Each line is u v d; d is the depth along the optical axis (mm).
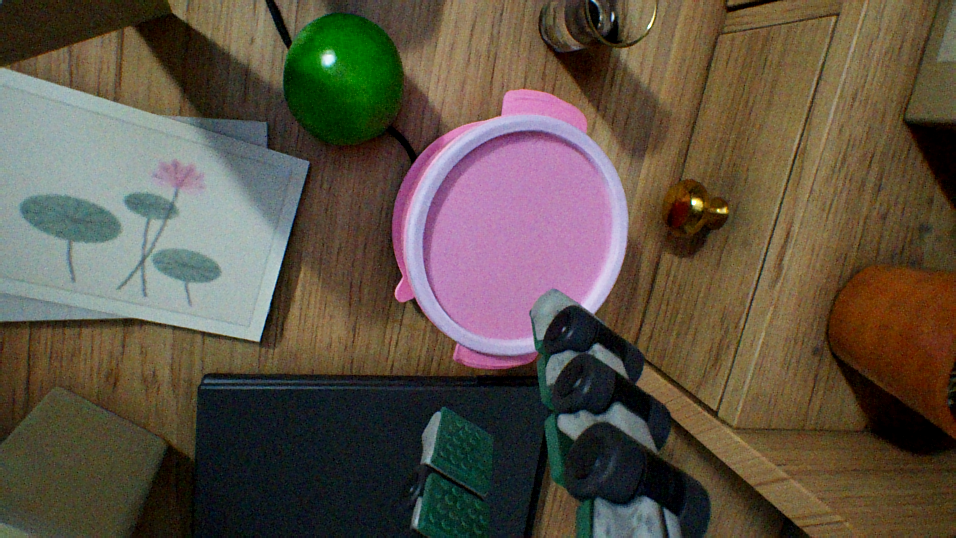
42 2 148
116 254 274
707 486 449
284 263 308
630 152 352
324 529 334
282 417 309
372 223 316
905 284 265
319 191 304
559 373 128
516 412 353
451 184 272
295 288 313
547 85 326
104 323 289
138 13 220
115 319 290
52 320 282
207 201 280
